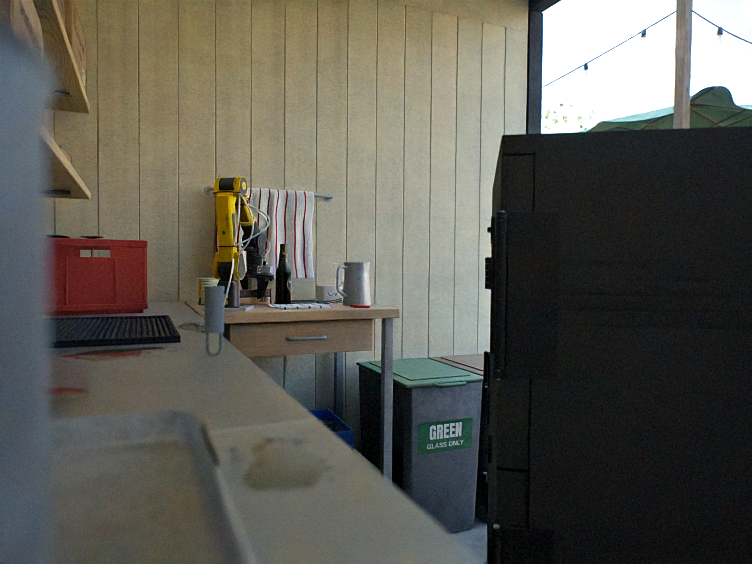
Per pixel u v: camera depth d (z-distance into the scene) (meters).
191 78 2.219
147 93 2.155
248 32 2.305
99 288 1.612
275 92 2.359
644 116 4.120
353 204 2.521
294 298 2.423
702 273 0.857
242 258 1.818
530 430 0.914
